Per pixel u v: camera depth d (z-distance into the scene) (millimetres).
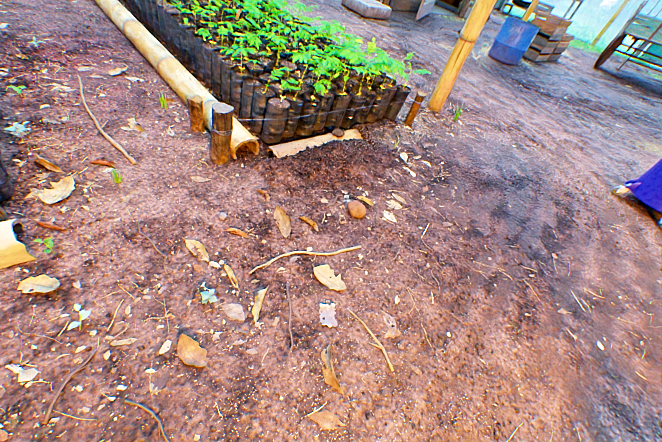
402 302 938
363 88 1591
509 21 3593
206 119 1296
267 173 1188
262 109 1309
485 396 794
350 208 1147
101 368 641
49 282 733
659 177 1683
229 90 1464
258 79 1369
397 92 1724
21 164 954
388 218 1197
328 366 750
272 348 750
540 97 3059
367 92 1566
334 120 1531
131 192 981
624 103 3750
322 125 1522
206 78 1567
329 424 667
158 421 599
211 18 1746
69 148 1046
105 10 1868
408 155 1586
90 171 1000
